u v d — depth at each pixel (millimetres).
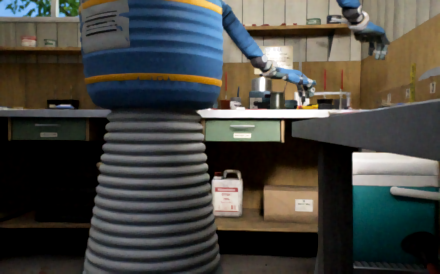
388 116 359
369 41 2103
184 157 1312
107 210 1312
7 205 3077
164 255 1241
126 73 1229
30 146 3061
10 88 3067
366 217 1429
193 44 1249
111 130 1353
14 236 3045
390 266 1393
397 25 2210
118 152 1310
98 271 1284
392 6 2293
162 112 1297
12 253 2639
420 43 1916
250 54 2022
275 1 2921
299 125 970
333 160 1024
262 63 2044
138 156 1281
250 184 2947
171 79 1230
